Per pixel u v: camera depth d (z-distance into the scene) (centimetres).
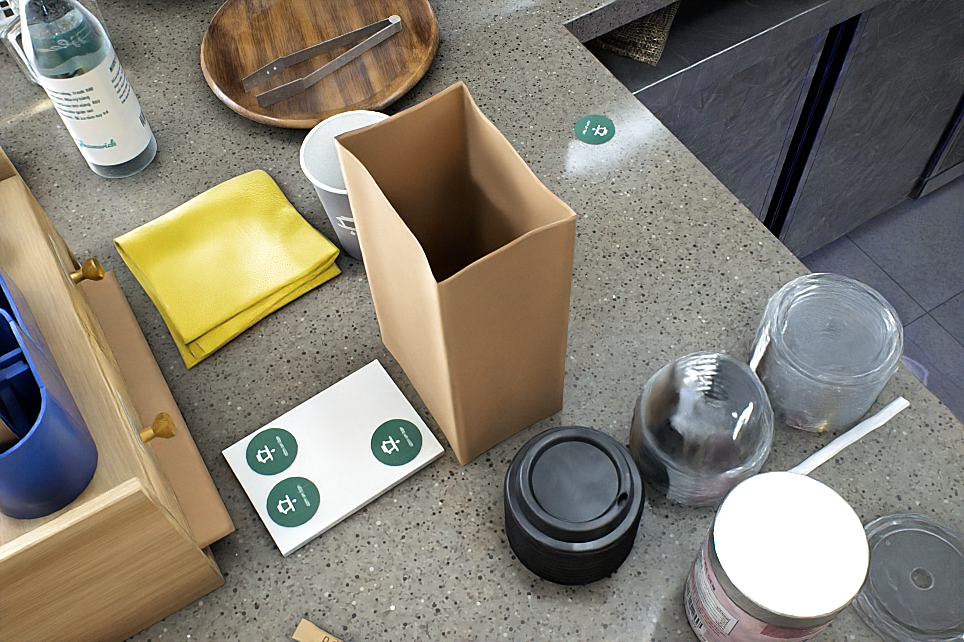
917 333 180.2
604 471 62.2
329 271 80.5
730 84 121.2
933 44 143.8
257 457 70.7
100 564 55.2
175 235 81.9
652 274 79.8
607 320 77.4
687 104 119.2
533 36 97.1
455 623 64.2
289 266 80.2
